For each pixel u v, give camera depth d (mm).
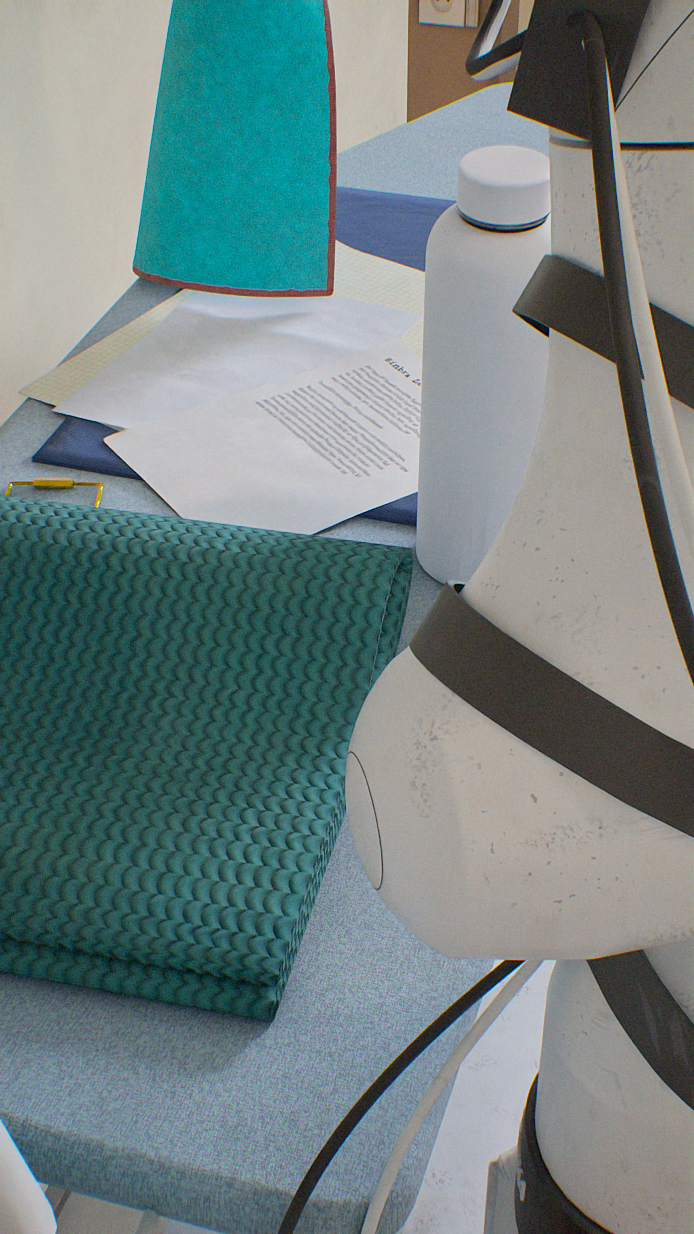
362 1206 610
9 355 1260
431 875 500
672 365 459
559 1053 619
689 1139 591
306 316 1137
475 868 492
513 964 625
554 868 493
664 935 521
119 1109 641
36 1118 638
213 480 978
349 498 964
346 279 1181
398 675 522
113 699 790
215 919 693
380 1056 660
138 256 1171
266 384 1065
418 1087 649
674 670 480
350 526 947
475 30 3139
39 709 789
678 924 516
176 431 1019
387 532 943
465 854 491
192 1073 654
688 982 597
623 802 489
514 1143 835
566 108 458
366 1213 609
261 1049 663
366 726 525
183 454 999
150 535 829
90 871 713
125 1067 656
